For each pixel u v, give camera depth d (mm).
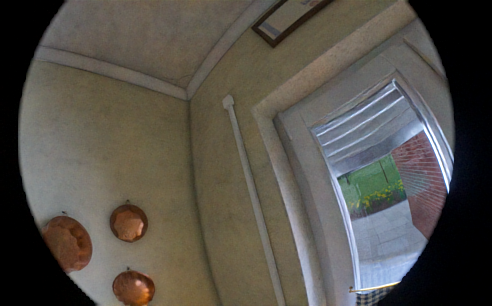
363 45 208
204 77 722
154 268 276
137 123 527
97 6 196
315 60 258
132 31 387
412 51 115
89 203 245
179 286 279
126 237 259
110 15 267
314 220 298
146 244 315
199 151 603
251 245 295
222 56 616
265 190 307
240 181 375
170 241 380
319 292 163
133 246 280
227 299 287
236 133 408
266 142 346
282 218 256
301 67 285
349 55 243
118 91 505
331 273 197
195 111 732
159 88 703
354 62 266
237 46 531
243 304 236
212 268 389
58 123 230
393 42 159
